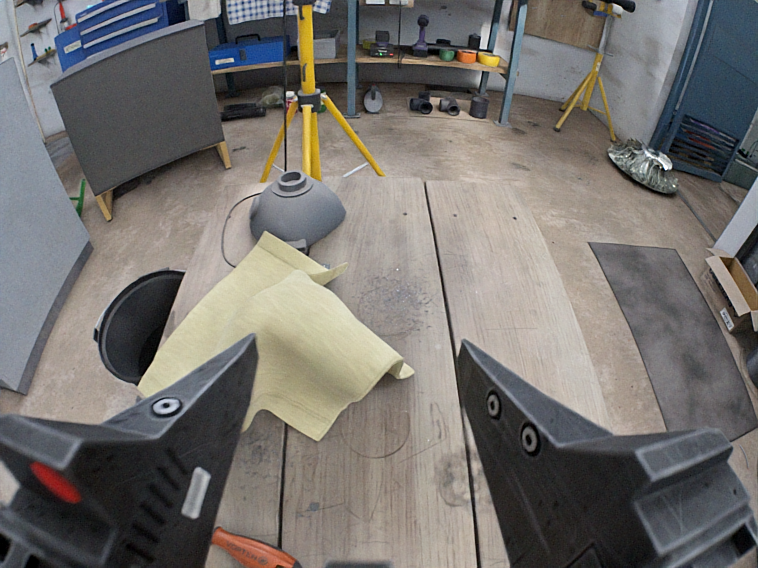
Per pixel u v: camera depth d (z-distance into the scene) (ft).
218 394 0.268
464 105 6.749
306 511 0.821
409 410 1.031
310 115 2.615
